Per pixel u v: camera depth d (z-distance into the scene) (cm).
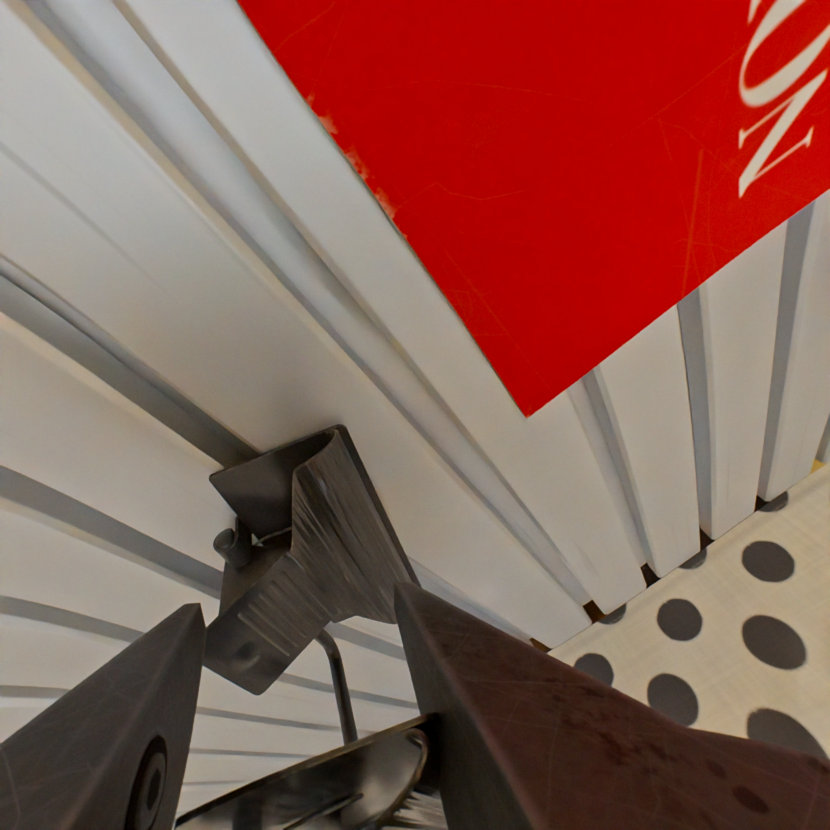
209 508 9.1
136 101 5.7
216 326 6.9
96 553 8.9
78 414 6.9
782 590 18.1
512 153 6.5
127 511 8.5
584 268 8.2
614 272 8.4
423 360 8.6
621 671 19.8
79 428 7.1
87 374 6.7
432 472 10.6
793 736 15.6
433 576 15.7
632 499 15.7
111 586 9.6
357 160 5.9
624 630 20.9
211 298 6.6
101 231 5.5
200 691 13.8
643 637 20.2
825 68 7.2
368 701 19.1
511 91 5.9
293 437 8.7
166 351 6.9
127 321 6.4
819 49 6.9
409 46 5.2
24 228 5.2
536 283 8.1
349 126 5.6
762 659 17.2
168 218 5.7
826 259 10.6
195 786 19.7
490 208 6.9
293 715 17.4
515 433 10.7
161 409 8.0
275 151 5.7
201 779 19.0
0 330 5.8
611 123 6.6
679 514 17.2
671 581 21.1
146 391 7.9
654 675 18.9
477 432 10.3
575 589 21.0
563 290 8.3
